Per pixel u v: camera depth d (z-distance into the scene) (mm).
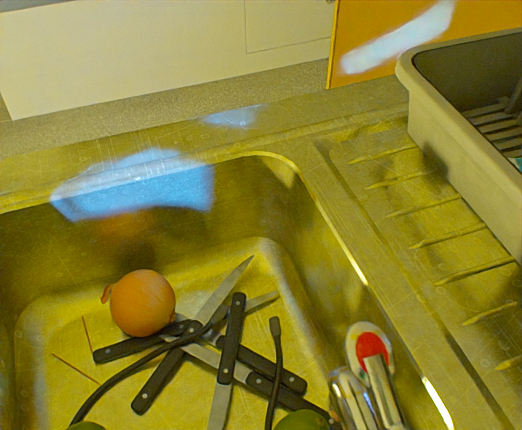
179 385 580
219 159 591
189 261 675
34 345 607
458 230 518
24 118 2147
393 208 543
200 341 617
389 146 613
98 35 2015
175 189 596
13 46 1933
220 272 682
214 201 628
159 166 580
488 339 438
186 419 555
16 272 587
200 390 576
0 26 1867
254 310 645
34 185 565
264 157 601
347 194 549
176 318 637
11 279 586
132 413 559
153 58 2160
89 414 559
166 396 572
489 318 451
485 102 654
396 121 639
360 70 1785
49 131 2087
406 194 557
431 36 1462
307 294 628
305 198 570
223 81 2332
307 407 552
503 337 439
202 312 626
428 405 410
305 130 623
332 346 582
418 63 582
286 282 665
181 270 676
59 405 565
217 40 2202
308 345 607
